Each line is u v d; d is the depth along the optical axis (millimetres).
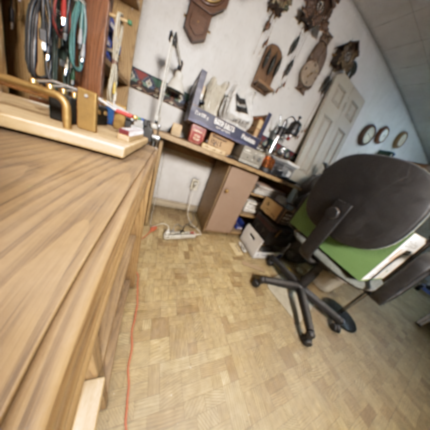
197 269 899
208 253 1070
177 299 690
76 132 164
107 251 69
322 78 1210
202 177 1396
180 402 409
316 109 1357
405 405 597
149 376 434
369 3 909
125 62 796
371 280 618
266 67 1032
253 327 705
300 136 1470
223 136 968
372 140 1816
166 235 1017
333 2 827
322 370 631
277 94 1183
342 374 643
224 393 461
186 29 790
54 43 283
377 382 658
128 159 207
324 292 1172
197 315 659
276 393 506
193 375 475
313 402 515
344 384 606
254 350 614
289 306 904
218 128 892
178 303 675
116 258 83
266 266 1196
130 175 158
